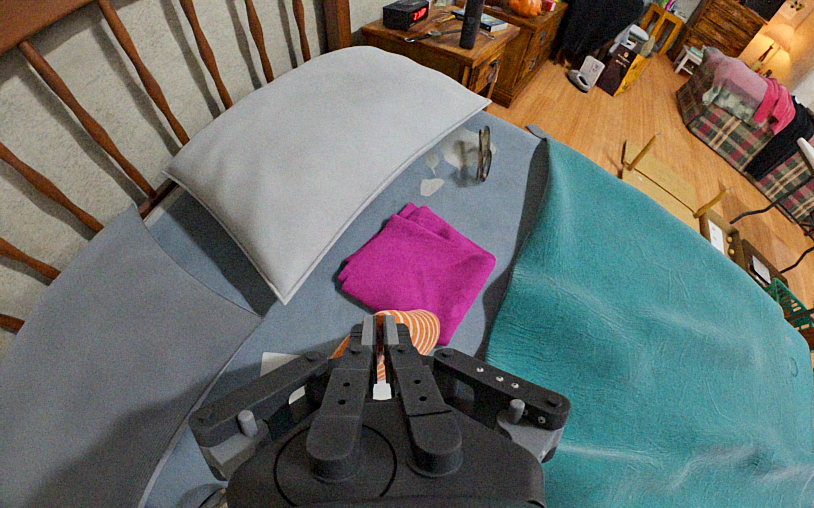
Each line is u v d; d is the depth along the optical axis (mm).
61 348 218
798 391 396
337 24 694
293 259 382
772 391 392
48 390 193
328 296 442
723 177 1643
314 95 468
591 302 435
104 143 348
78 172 351
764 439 306
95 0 223
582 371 401
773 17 1719
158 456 241
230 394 80
